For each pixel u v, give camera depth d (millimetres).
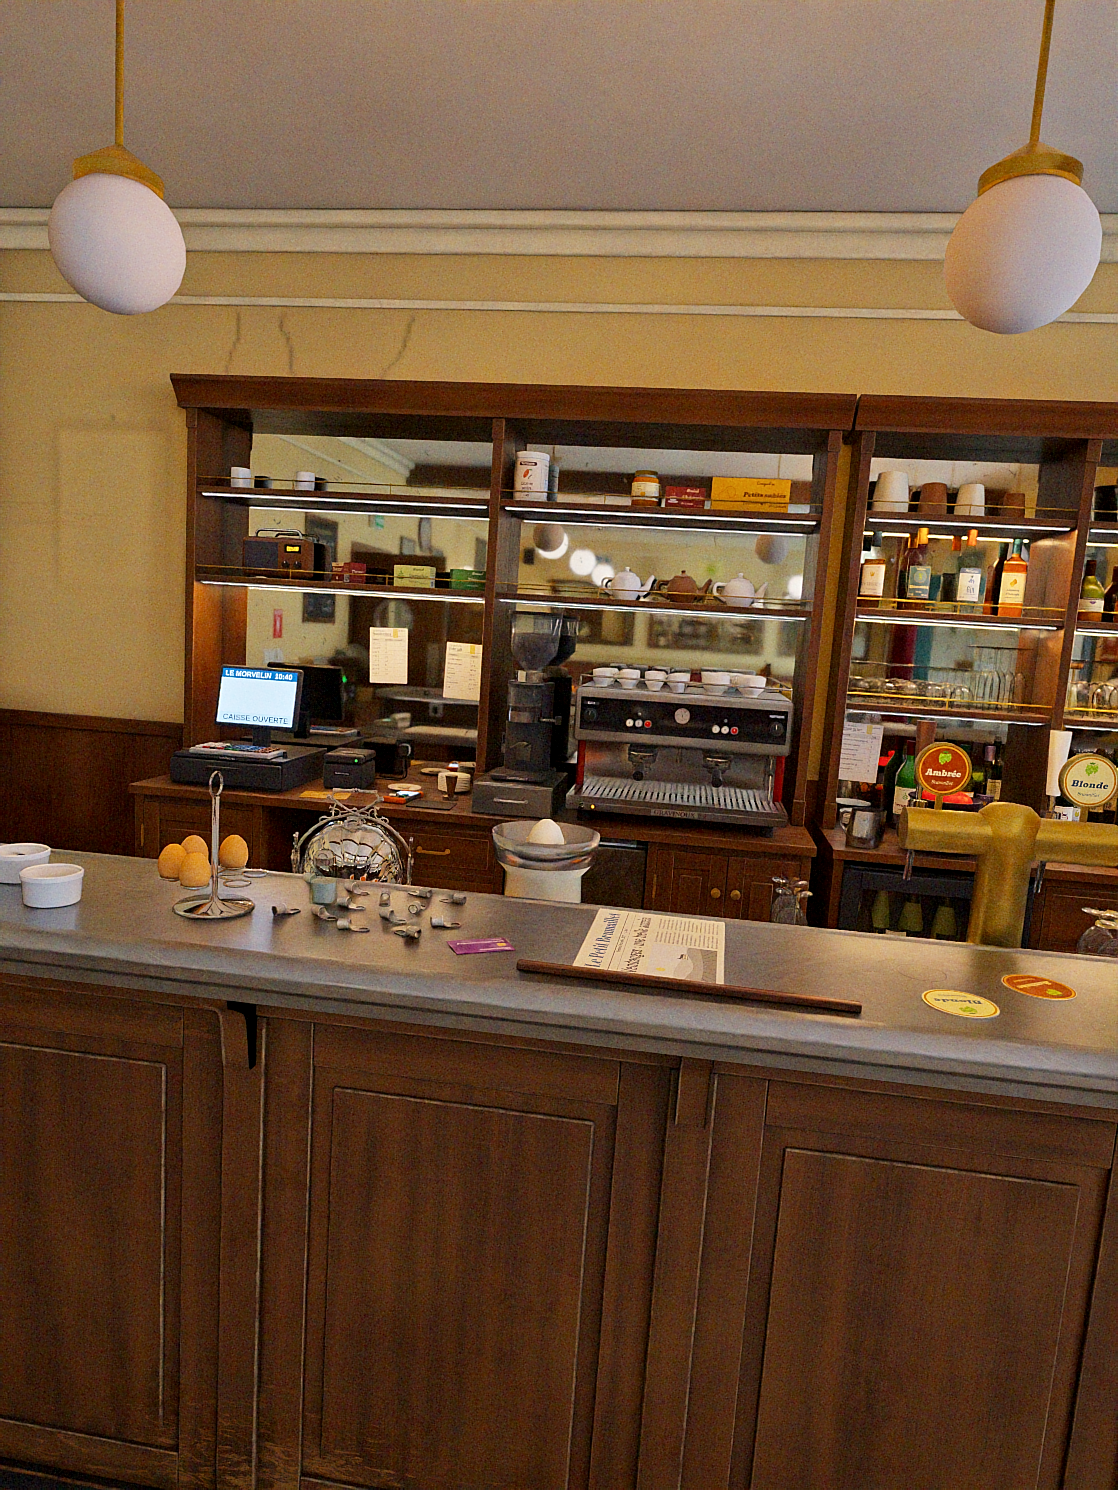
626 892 3110
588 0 2225
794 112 2641
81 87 2748
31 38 2520
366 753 3504
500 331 3506
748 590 3326
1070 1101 1114
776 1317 1331
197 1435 1487
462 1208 1379
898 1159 1285
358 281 3558
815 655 3246
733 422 3176
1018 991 1296
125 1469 1515
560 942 1381
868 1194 1290
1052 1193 1255
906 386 3332
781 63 2420
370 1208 1400
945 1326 1297
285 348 3627
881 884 2984
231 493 3488
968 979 1336
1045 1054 1095
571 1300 1372
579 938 1405
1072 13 2160
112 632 3868
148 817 3331
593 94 2617
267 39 2459
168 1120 1437
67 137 3054
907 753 3348
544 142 2894
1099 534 3236
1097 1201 1254
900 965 1376
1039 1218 1261
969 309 1283
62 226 1366
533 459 3337
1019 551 3231
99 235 1361
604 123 2763
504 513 3431
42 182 3400
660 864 3093
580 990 1184
